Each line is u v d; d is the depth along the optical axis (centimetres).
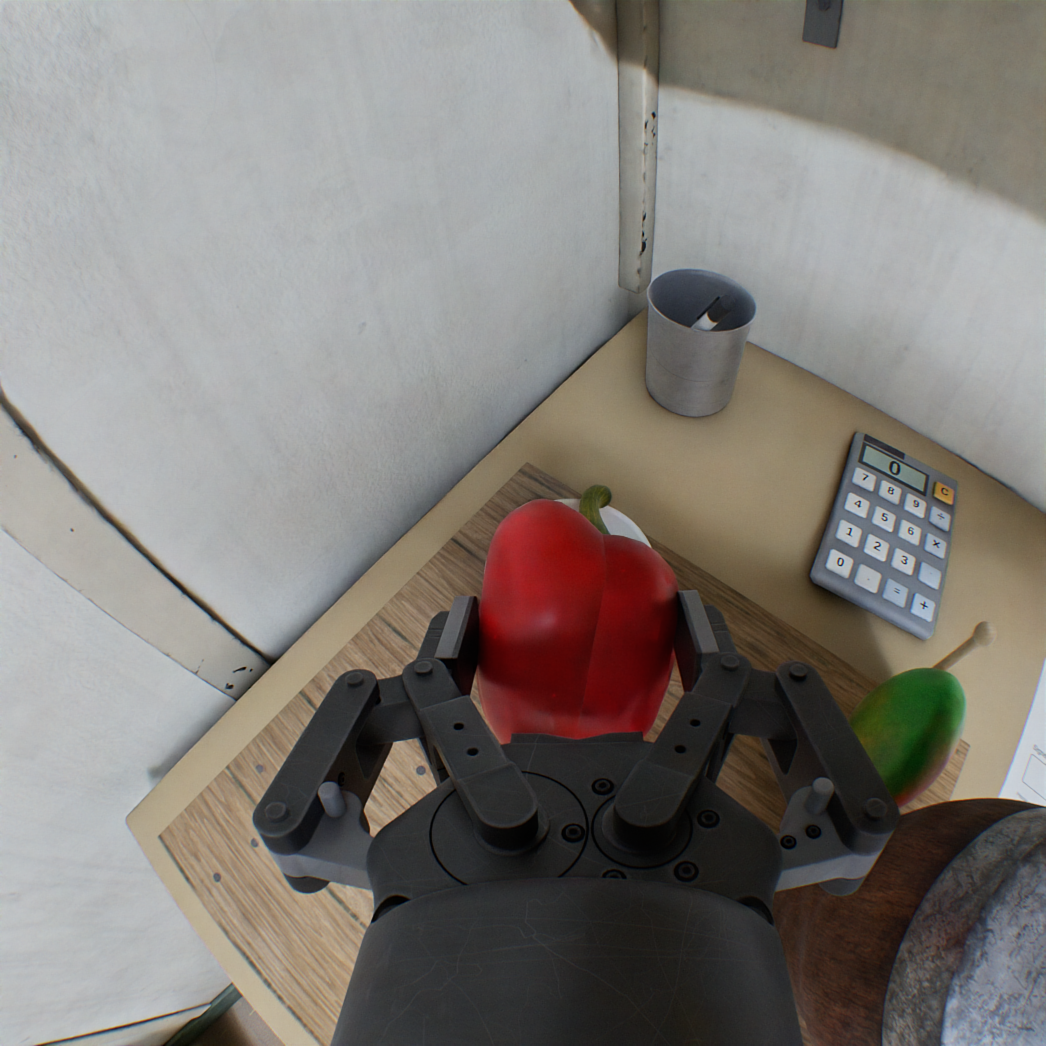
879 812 8.5
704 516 38.0
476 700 32.6
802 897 18.9
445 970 5.5
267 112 19.9
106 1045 45.9
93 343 19.5
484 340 41.2
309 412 31.9
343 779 12.2
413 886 8.8
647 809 9.2
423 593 37.1
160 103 16.1
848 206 32.6
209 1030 68.9
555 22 28.0
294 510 34.8
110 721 29.2
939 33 19.6
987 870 10.1
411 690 14.2
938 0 18.2
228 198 21.0
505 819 9.4
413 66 23.6
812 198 34.3
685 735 11.2
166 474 25.9
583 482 40.8
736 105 32.9
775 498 38.0
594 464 41.6
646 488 39.9
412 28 22.1
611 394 45.5
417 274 32.7
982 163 23.2
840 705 29.0
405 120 25.5
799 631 32.2
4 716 22.4
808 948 14.9
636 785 9.8
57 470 20.2
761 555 35.7
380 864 9.4
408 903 7.0
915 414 39.7
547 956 5.3
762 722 13.4
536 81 30.2
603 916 5.8
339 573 41.7
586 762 11.6
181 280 21.5
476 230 34.3
